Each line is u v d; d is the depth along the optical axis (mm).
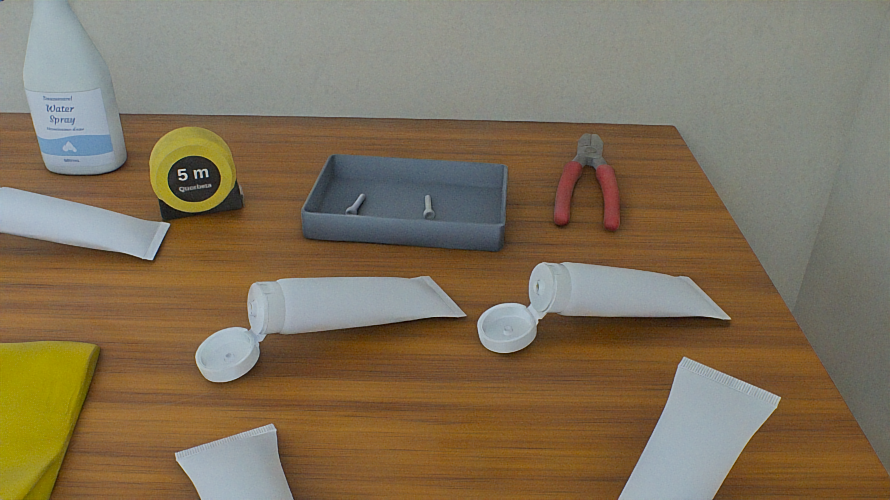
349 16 776
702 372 418
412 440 432
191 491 397
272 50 795
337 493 399
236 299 541
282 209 652
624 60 799
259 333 468
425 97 822
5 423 419
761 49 791
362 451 424
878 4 764
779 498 401
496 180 686
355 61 801
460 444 430
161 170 604
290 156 740
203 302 537
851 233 832
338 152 750
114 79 812
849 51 790
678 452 368
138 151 743
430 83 814
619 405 459
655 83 812
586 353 500
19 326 508
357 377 475
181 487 399
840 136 842
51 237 570
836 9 767
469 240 596
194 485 385
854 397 817
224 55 798
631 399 464
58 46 637
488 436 436
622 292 500
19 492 366
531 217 650
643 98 821
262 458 384
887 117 765
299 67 805
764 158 858
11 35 785
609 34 784
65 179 691
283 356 490
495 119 835
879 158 779
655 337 515
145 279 559
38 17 627
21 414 425
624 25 779
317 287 479
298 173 710
